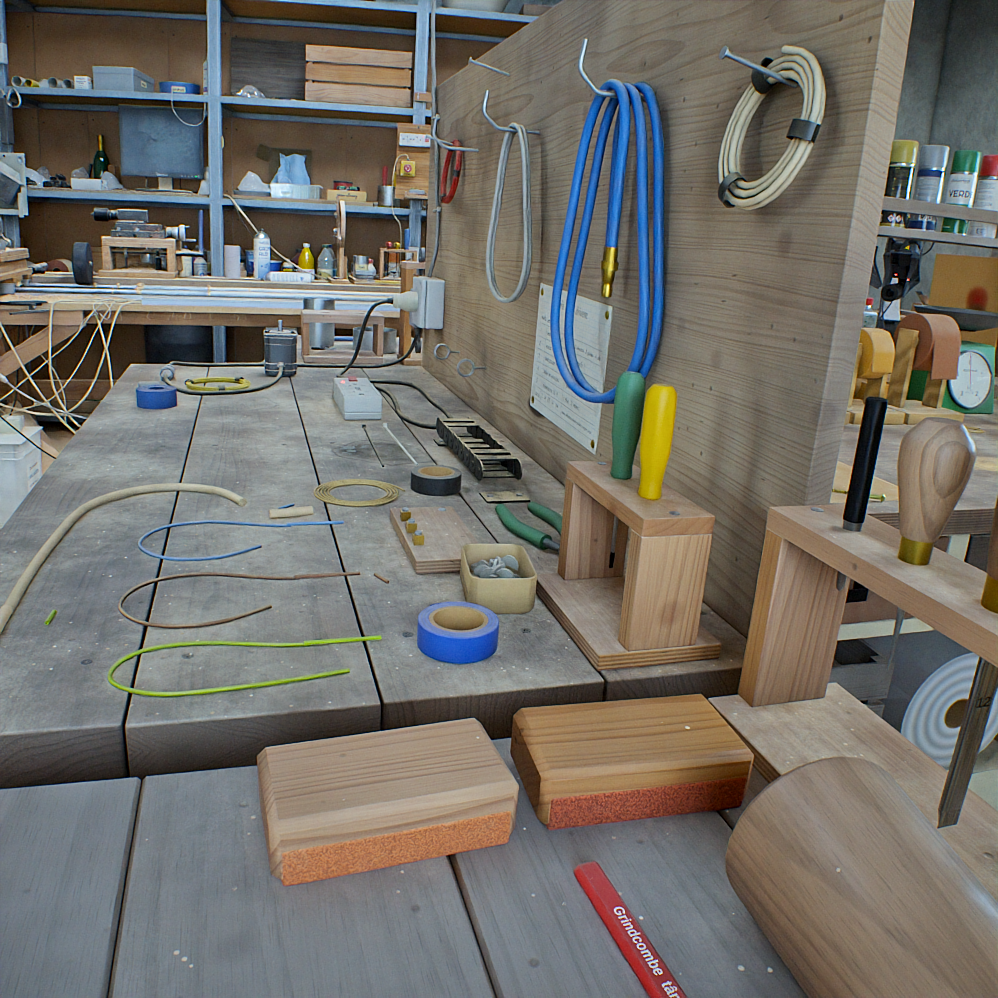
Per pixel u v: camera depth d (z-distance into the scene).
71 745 0.436
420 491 0.863
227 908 0.325
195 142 3.942
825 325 0.495
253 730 0.462
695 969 0.311
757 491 0.569
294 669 0.509
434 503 0.838
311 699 0.478
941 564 0.384
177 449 0.970
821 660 0.479
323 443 1.039
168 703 0.463
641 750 0.395
